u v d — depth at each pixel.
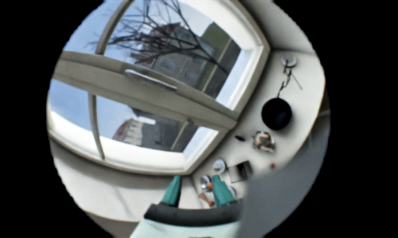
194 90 0.240
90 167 0.217
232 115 0.348
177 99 0.225
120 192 0.237
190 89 0.235
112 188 0.225
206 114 0.280
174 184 0.094
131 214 0.164
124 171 0.360
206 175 0.458
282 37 0.115
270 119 0.235
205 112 0.275
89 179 0.162
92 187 0.144
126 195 0.243
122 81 0.154
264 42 0.196
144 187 0.345
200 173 0.509
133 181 0.341
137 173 0.402
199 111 0.266
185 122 0.289
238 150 0.347
